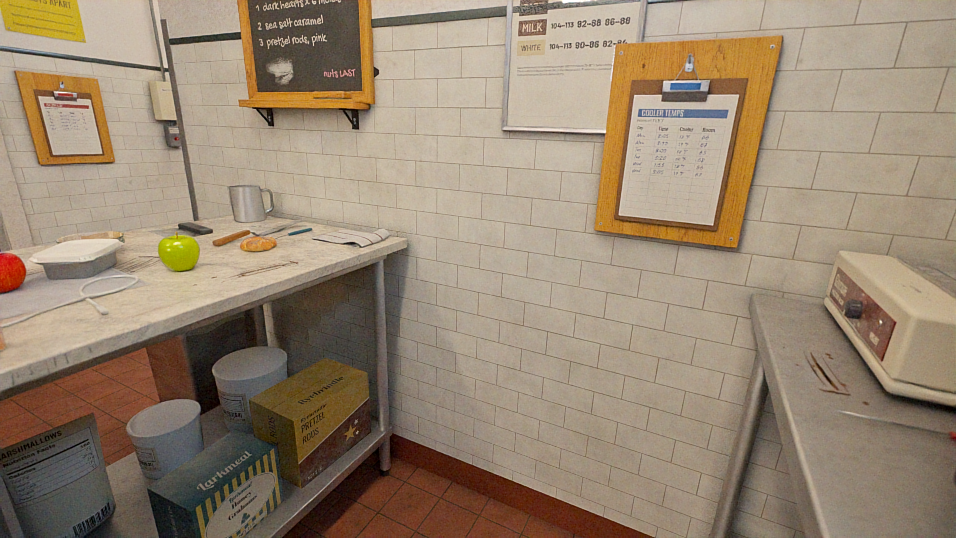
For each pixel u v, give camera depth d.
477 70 1.154
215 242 1.205
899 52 0.791
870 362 0.647
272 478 1.193
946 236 0.826
